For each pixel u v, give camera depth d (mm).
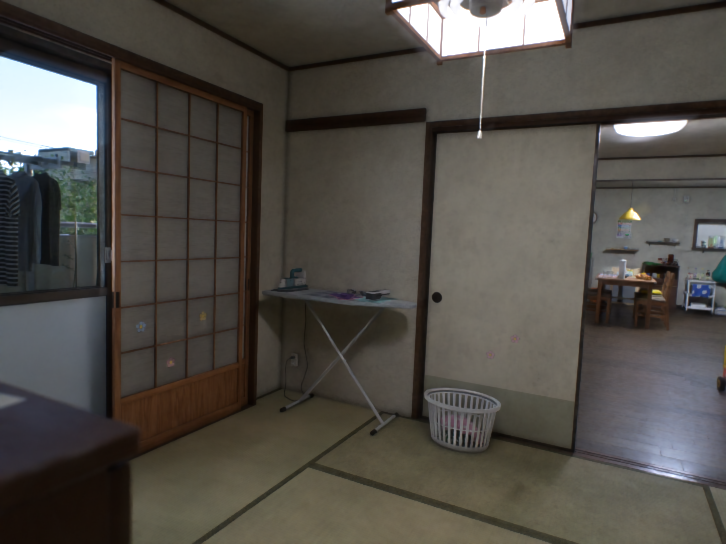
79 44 2104
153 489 2214
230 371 3127
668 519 2143
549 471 2545
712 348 5863
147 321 2552
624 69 2536
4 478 285
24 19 1904
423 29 1685
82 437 343
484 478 2442
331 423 3065
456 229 3039
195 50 2767
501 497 2268
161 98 2526
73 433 349
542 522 2080
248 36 2980
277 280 3595
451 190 3040
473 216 2984
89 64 2316
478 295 2996
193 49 2754
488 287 2964
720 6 2325
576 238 2718
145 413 2573
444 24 1834
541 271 2815
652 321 7767
